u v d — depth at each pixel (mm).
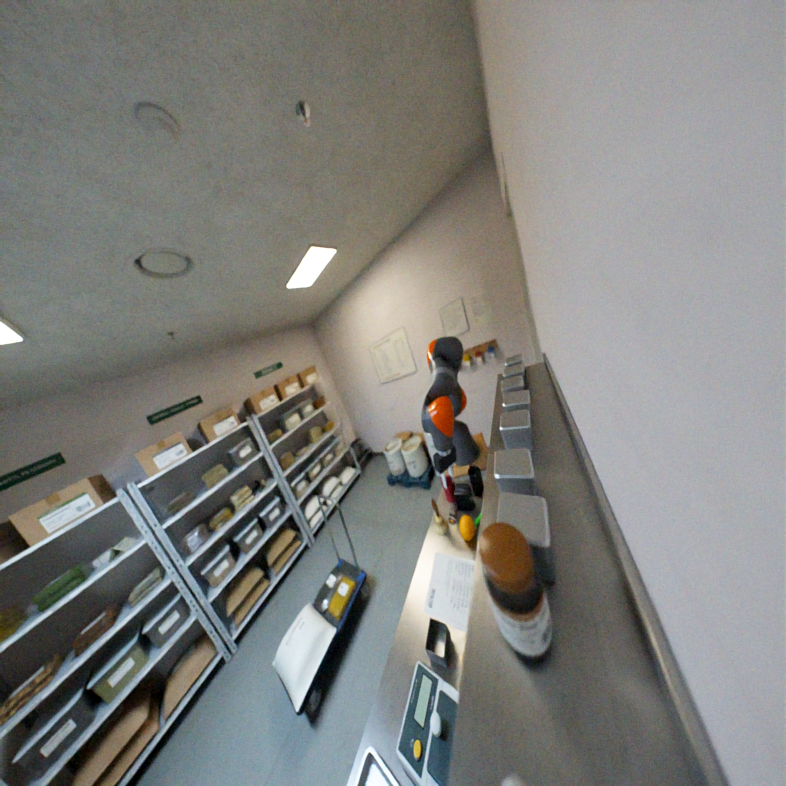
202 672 1774
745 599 82
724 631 98
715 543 93
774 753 82
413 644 691
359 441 4208
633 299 120
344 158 1102
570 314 275
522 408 511
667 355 100
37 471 1518
